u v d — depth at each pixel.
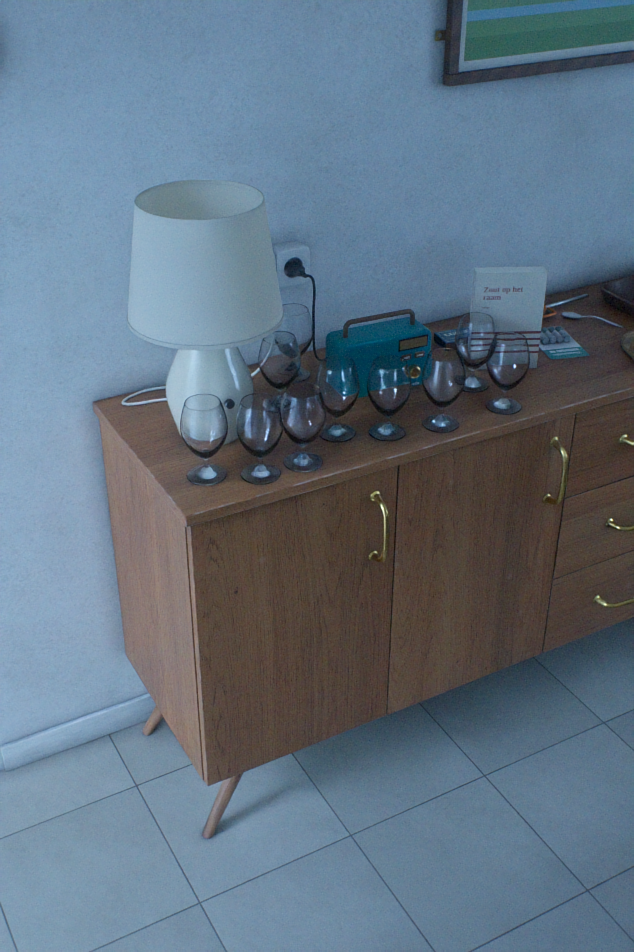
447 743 2.461
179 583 1.906
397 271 2.288
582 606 2.403
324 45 1.978
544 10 2.154
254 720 2.064
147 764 2.406
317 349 2.271
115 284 1.996
